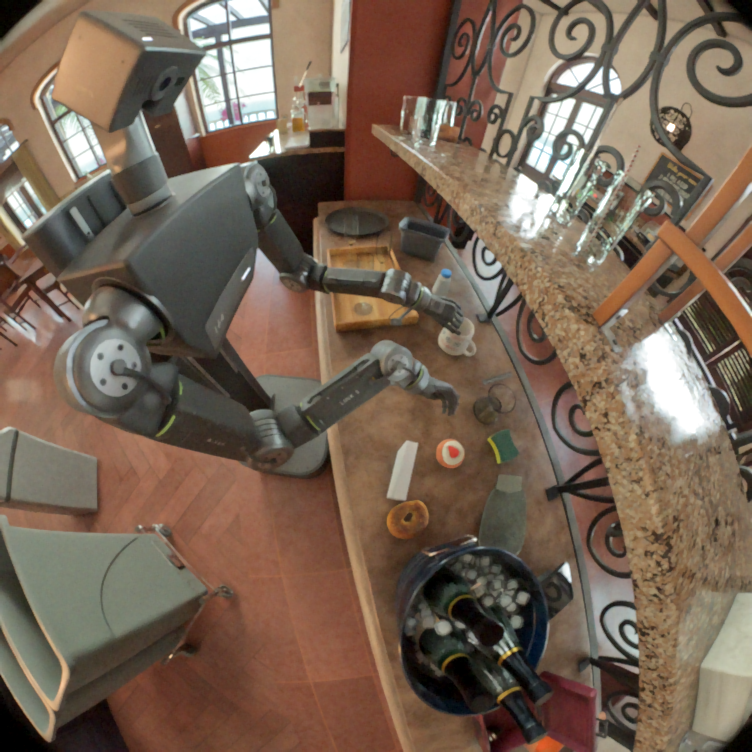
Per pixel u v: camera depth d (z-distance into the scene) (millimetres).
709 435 158
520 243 272
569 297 228
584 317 215
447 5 340
